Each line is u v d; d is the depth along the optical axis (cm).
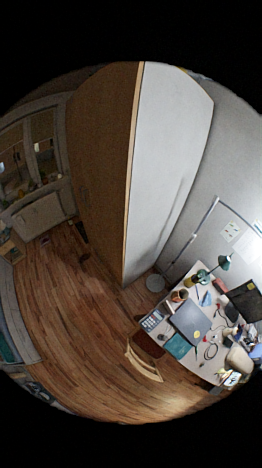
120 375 67.8
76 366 67.0
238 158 29.9
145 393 45.5
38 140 76.6
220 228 63.8
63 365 62.3
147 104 13.9
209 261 83.3
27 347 50.9
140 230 61.9
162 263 145.1
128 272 102.6
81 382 49.7
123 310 124.0
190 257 100.8
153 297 136.5
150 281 147.2
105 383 56.1
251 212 39.2
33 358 43.3
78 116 29.5
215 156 41.5
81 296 128.4
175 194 59.6
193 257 97.6
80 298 126.5
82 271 149.5
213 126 27.8
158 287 142.6
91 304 124.1
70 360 71.0
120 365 78.1
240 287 47.6
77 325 104.5
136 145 24.6
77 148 49.2
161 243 109.0
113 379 62.4
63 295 124.7
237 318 52.1
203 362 35.6
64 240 178.0
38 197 136.2
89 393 36.9
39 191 131.1
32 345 62.5
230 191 46.2
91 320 111.6
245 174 31.9
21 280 121.0
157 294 139.2
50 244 170.0
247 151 21.9
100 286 139.9
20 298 103.4
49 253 159.4
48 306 110.6
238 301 50.2
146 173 35.3
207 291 69.7
